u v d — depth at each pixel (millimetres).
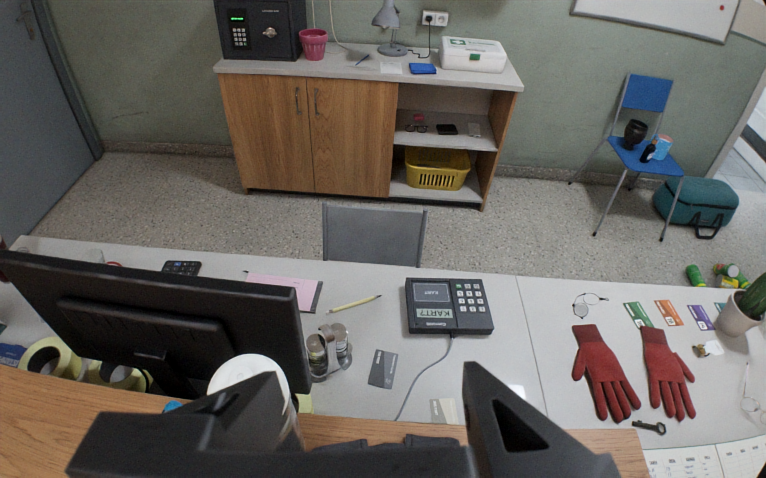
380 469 71
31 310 894
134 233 2145
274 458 74
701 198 2225
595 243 2240
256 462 74
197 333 541
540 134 2455
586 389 821
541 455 94
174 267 1002
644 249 2220
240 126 2068
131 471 72
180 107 2478
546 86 2233
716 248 2254
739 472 654
